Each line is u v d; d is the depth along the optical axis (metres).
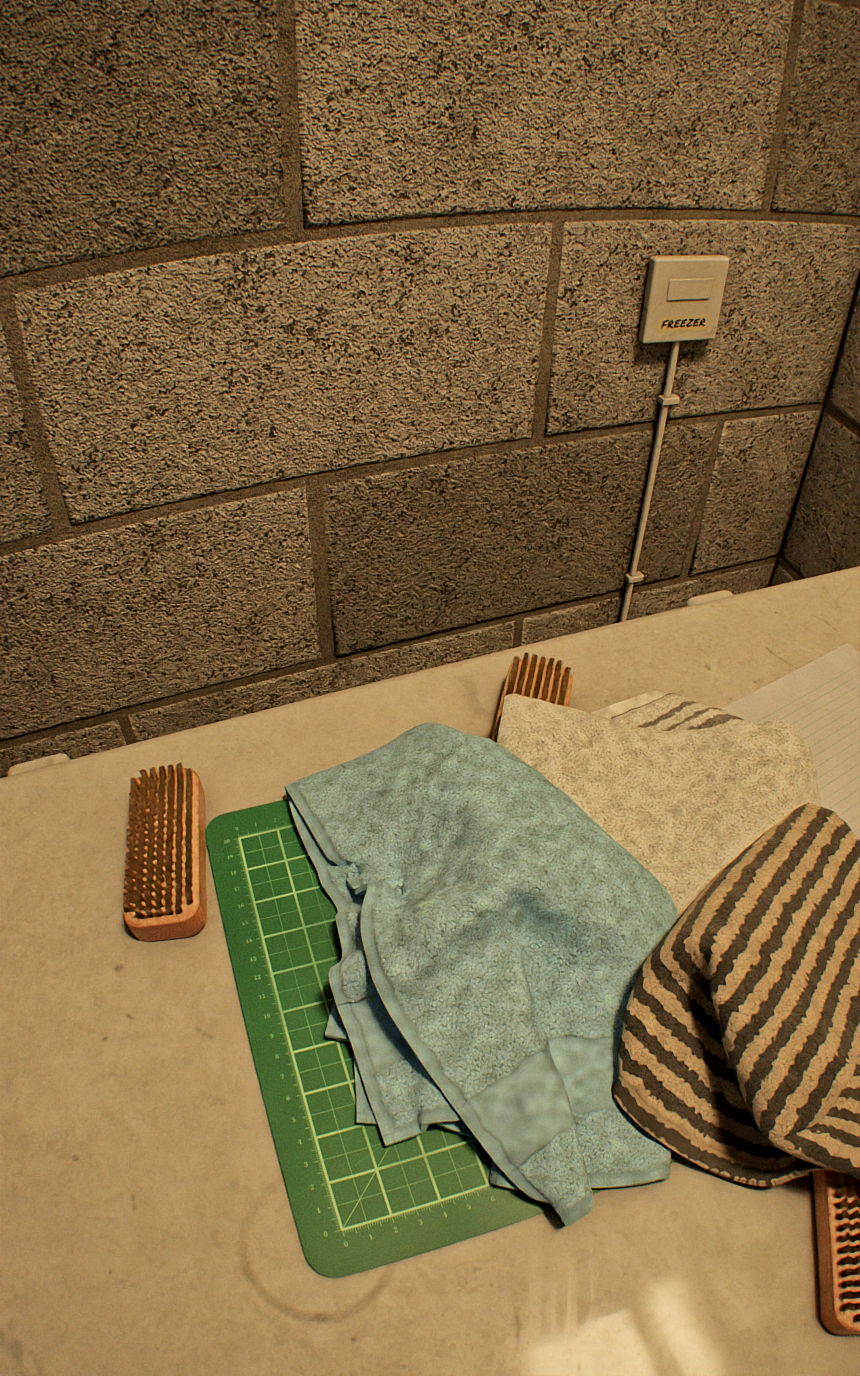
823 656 0.689
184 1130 0.418
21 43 0.431
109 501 0.701
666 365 0.809
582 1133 0.411
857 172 0.712
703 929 0.422
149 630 0.811
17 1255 0.362
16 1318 0.339
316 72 0.518
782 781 0.535
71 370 0.610
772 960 0.410
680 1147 0.403
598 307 0.738
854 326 0.837
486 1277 0.370
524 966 0.461
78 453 0.660
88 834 0.550
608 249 0.699
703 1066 0.417
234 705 0.919
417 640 0.955
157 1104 0.427
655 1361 0.339
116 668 0.826
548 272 0.699
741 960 0.405
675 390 0.835
